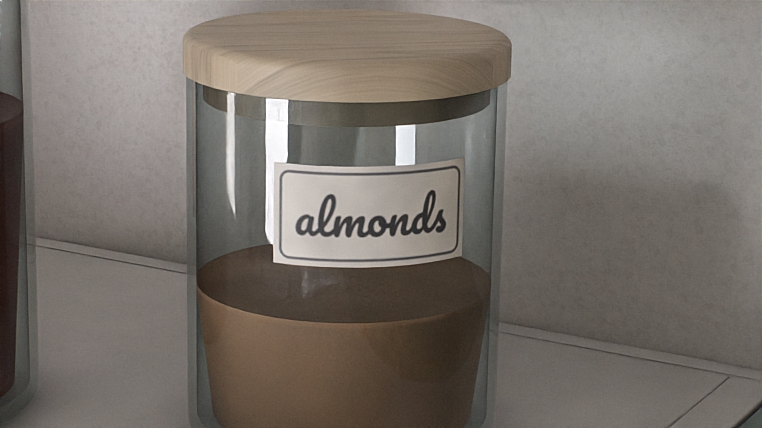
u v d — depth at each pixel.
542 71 0.727
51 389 0.672
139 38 0.814
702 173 0.705
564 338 0.737
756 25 0.684
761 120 0.690
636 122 0.713
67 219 0.852
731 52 0.690
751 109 0.691
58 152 0.847
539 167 0.736
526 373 0.698
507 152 0.741
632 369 0.704
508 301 0.755
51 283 0.792
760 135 0.691
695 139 0.704
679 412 0.663
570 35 0.719
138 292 0.783
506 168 0.743
